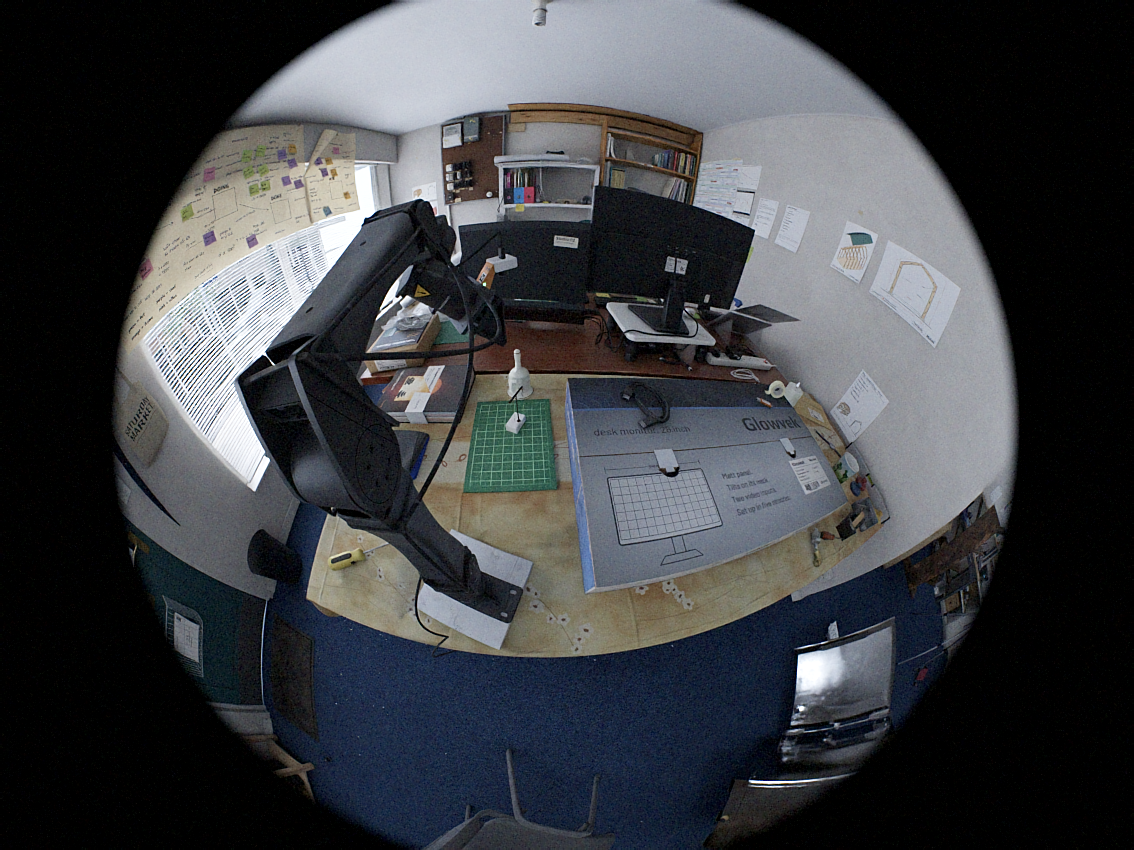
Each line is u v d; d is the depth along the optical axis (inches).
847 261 20.89
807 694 13.28
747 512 15.50
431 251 8.64
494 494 21.73
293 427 4.39
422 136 46.09
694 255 27.45
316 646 21.58
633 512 15.74
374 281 4.37
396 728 15.75
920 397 11.64
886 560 14.30
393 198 64.62
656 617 15.01
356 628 28.12
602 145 55.58
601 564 13.43
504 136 52.78
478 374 33.43
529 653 13.09
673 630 14.13
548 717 23.36
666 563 13.39
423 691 23.37
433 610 13.90
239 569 16.84
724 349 42.16
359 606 12.97
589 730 21.52
